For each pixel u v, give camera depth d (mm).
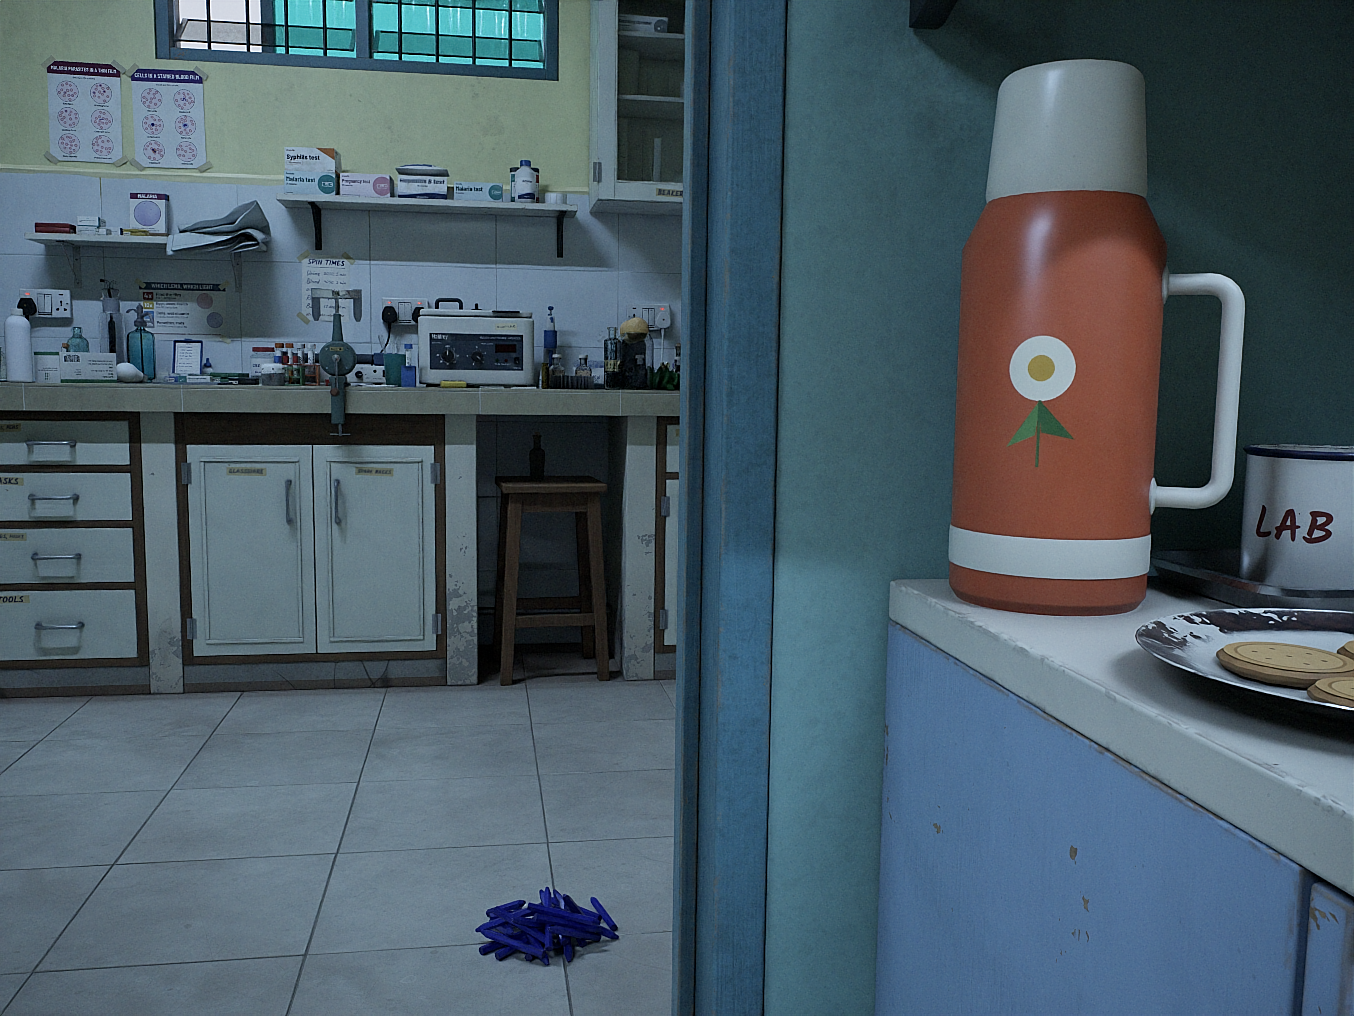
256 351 3702
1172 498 611
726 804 708
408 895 2082
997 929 560
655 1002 1737
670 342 4002
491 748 2907
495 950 1887
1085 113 583
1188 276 599
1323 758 377
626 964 1848
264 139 3727
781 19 660
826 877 728
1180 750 412
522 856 2257
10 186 3614
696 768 759
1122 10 695
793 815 720
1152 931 430
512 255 3884
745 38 658
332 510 3368
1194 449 736
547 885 2130
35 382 3246
